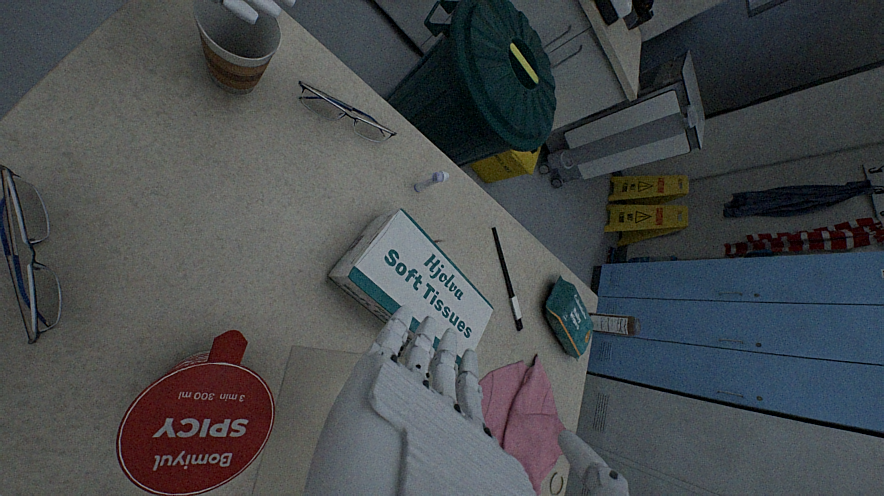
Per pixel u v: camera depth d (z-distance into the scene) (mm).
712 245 2292
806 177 2013
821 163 1977
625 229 2591
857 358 1213
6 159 213
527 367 629
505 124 831
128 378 252
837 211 1805
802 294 1457
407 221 376
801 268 1505
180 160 289
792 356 1394
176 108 289
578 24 1055
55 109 233
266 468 315
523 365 614
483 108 790
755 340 1520
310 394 351
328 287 377
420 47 1428
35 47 646
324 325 370
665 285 1993
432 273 394
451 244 516
